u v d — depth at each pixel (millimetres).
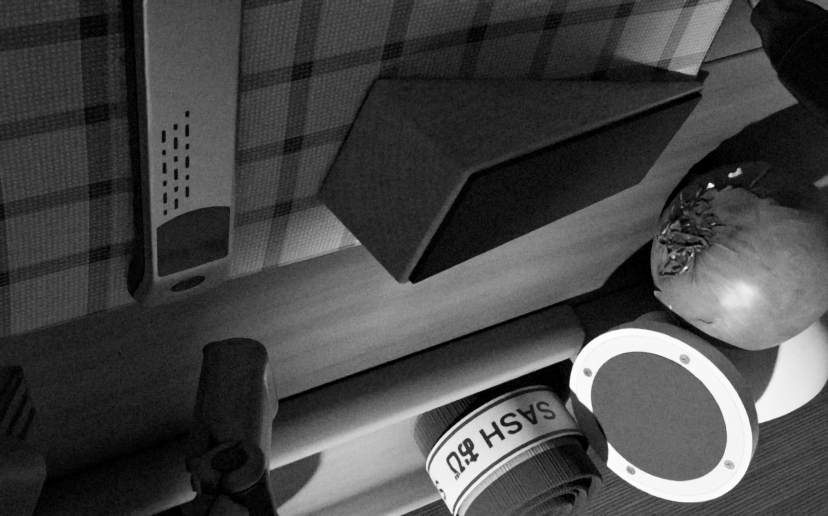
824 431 678
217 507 192
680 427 468
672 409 466
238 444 204
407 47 322
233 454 201
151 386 392
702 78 418
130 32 258
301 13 292
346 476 514
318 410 443
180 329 375
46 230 306
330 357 438
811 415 683
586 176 382
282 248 366
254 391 220
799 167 518
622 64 382
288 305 396
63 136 284
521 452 471
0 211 292
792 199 436
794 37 363
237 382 221
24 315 328
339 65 314
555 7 342
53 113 277
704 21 385
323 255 384
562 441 482
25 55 260
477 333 485
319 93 319
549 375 524
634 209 469
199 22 256
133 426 406
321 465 492
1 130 273
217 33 261
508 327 486
